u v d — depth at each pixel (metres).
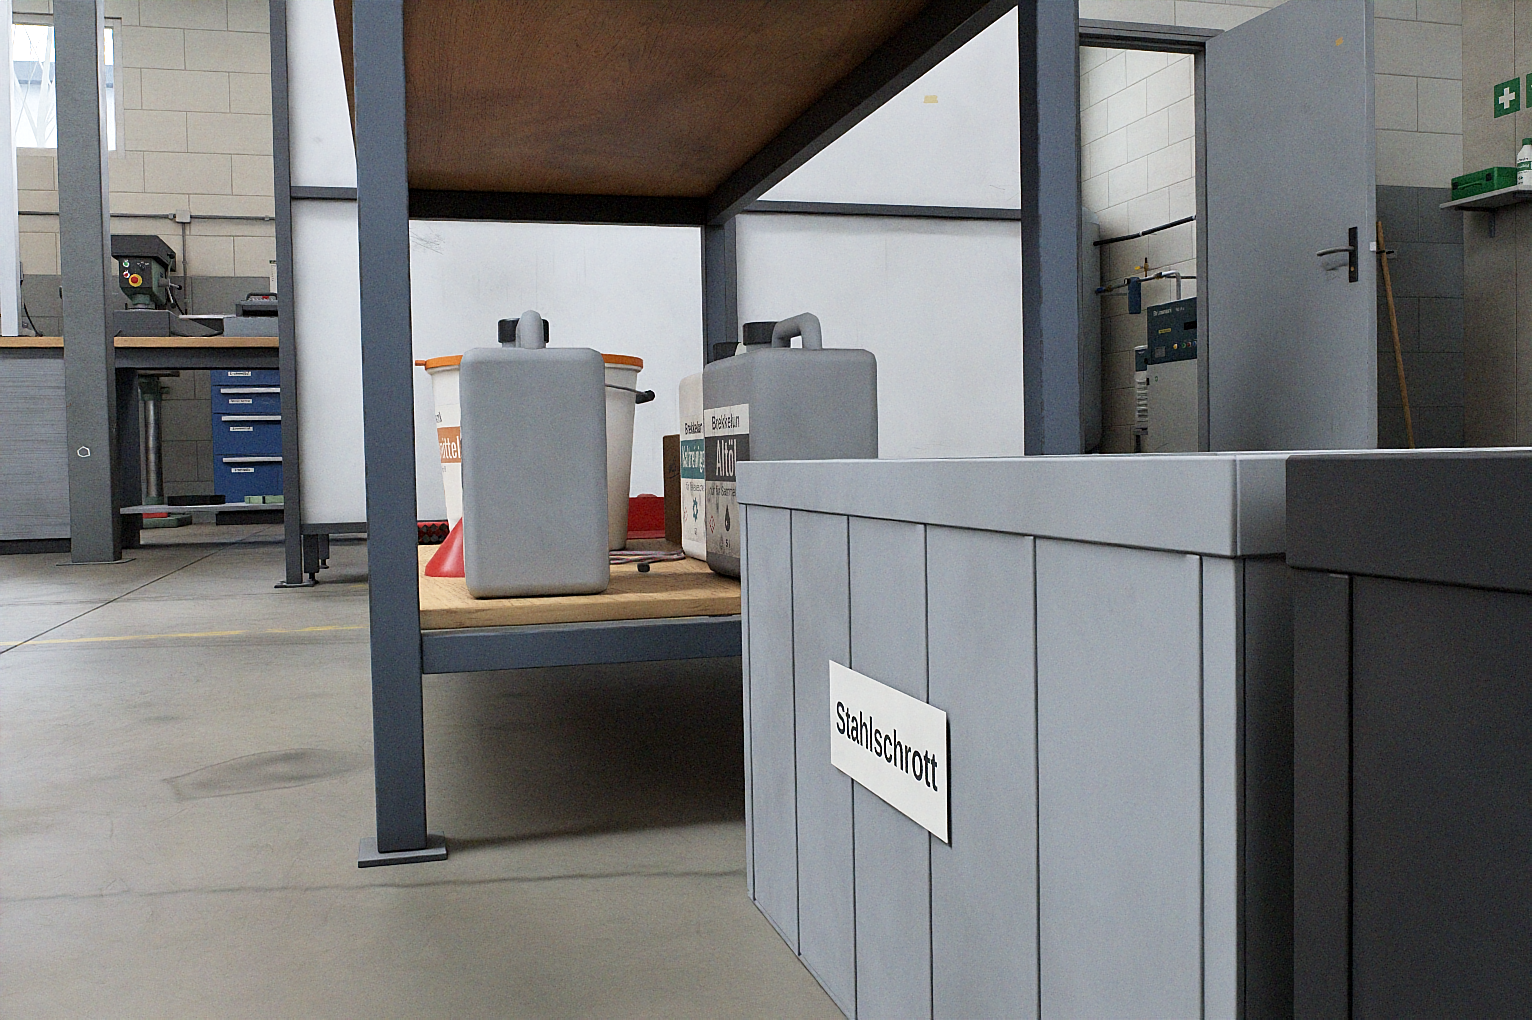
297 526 3.596
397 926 0.932
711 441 1.395
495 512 1.196
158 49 8.017
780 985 0.816
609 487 1.769
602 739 1.551
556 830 1.170
